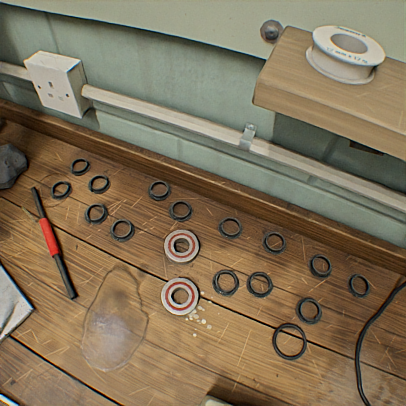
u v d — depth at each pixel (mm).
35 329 365
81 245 437
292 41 203
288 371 353
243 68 293
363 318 392
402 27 185
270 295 409
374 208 369
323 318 392
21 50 407
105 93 390
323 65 181
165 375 346
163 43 307
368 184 323
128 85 382
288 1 205
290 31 213
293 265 434
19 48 405
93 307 388
